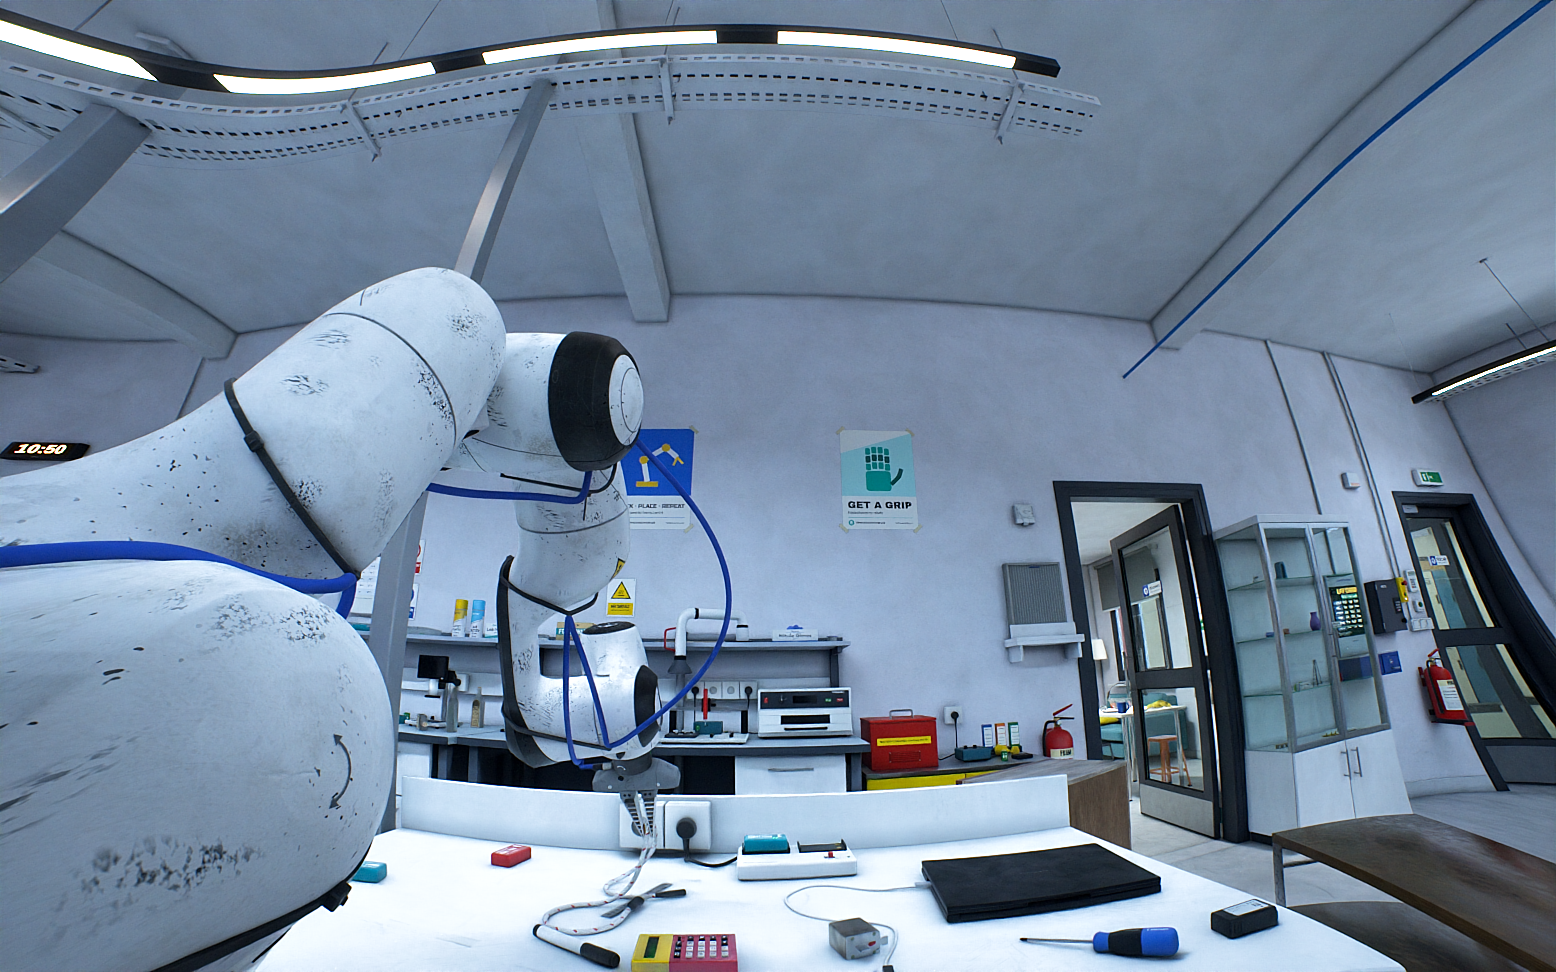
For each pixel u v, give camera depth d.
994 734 2.724
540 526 0.480
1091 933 0.549
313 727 0.109
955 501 3.107
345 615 0.208
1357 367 3.808
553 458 0.384
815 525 3.006
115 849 0.076
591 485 0.483
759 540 2.959
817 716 2.597
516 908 0.644
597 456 0.386
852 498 3.068
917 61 1.968
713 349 3.307
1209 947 0.454
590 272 3.167
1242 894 0.557
